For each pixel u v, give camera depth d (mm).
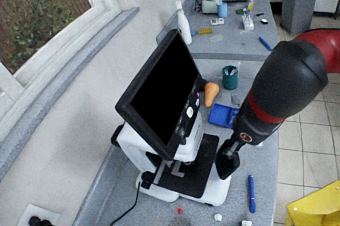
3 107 365
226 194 561
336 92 1547
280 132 1473
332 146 1245
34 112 399
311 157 1253
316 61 185
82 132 570
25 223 371
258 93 263
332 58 235
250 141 311
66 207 511
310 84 197
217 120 775
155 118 244
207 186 567
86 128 586
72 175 536
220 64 953
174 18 1096
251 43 891
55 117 469
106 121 678
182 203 600
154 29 929
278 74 218
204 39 1013
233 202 559
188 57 320
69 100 510
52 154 465
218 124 757
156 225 569
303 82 199
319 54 203
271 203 521
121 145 487
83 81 553
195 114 354
